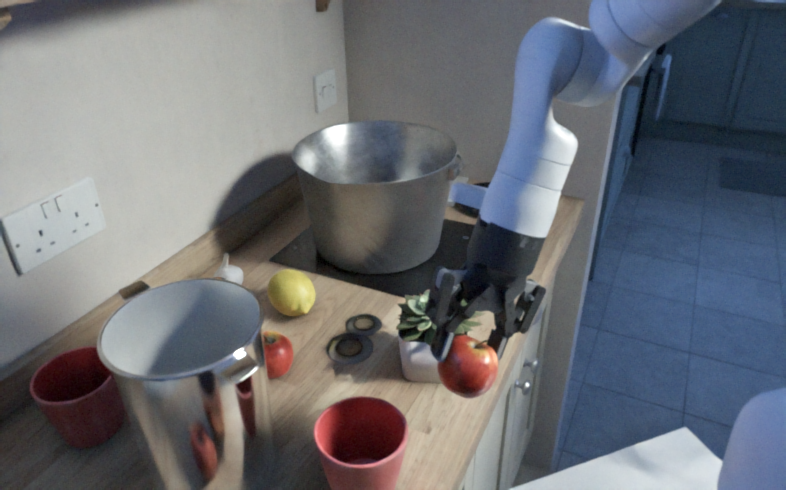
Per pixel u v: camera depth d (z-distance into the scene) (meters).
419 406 0.845
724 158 3.824
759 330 2.384
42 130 0.822
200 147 1.105
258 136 1.252
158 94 0.990
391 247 1.085
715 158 3.843
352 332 0.983
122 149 0.949
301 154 1.169
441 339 0.656
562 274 1.502
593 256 2.645
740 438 0.469
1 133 0.773
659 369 2.209
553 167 0.592
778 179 3.544
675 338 2.355
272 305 1.058
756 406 0.451
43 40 0.797
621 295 2.605
